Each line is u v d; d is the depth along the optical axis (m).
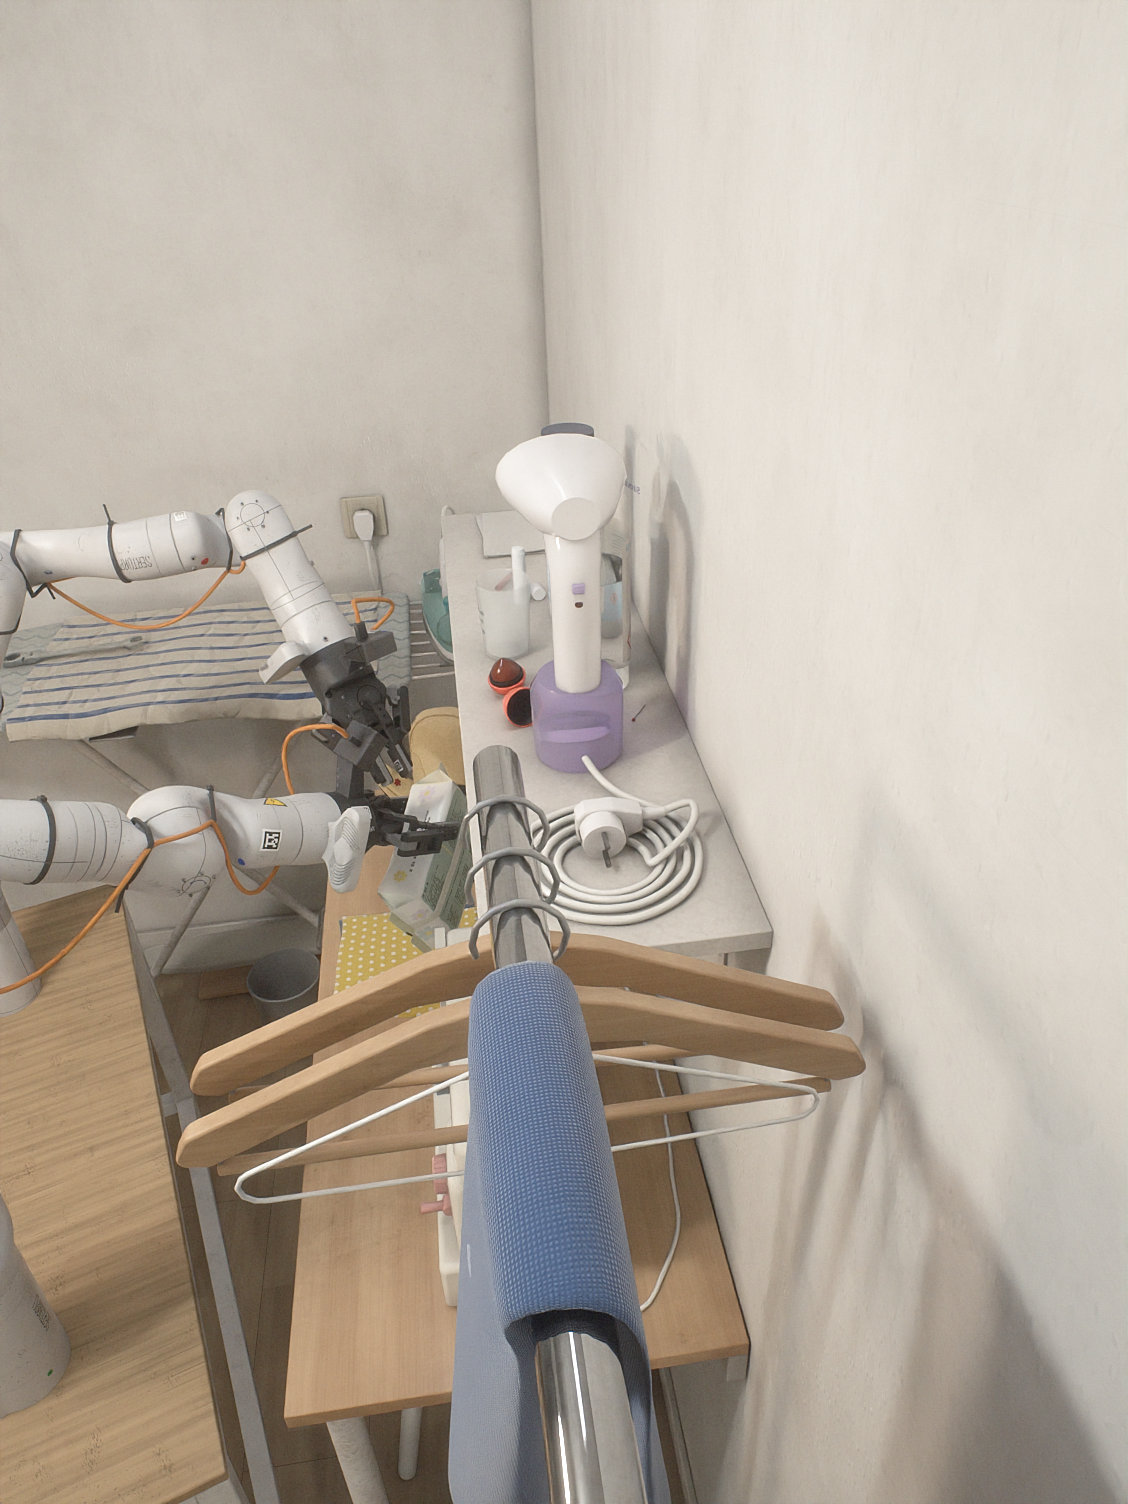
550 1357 0.298
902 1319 0.613
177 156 1.710
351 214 1.789
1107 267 0.333
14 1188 1.311
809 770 0.679
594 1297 0.302
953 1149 0.518
